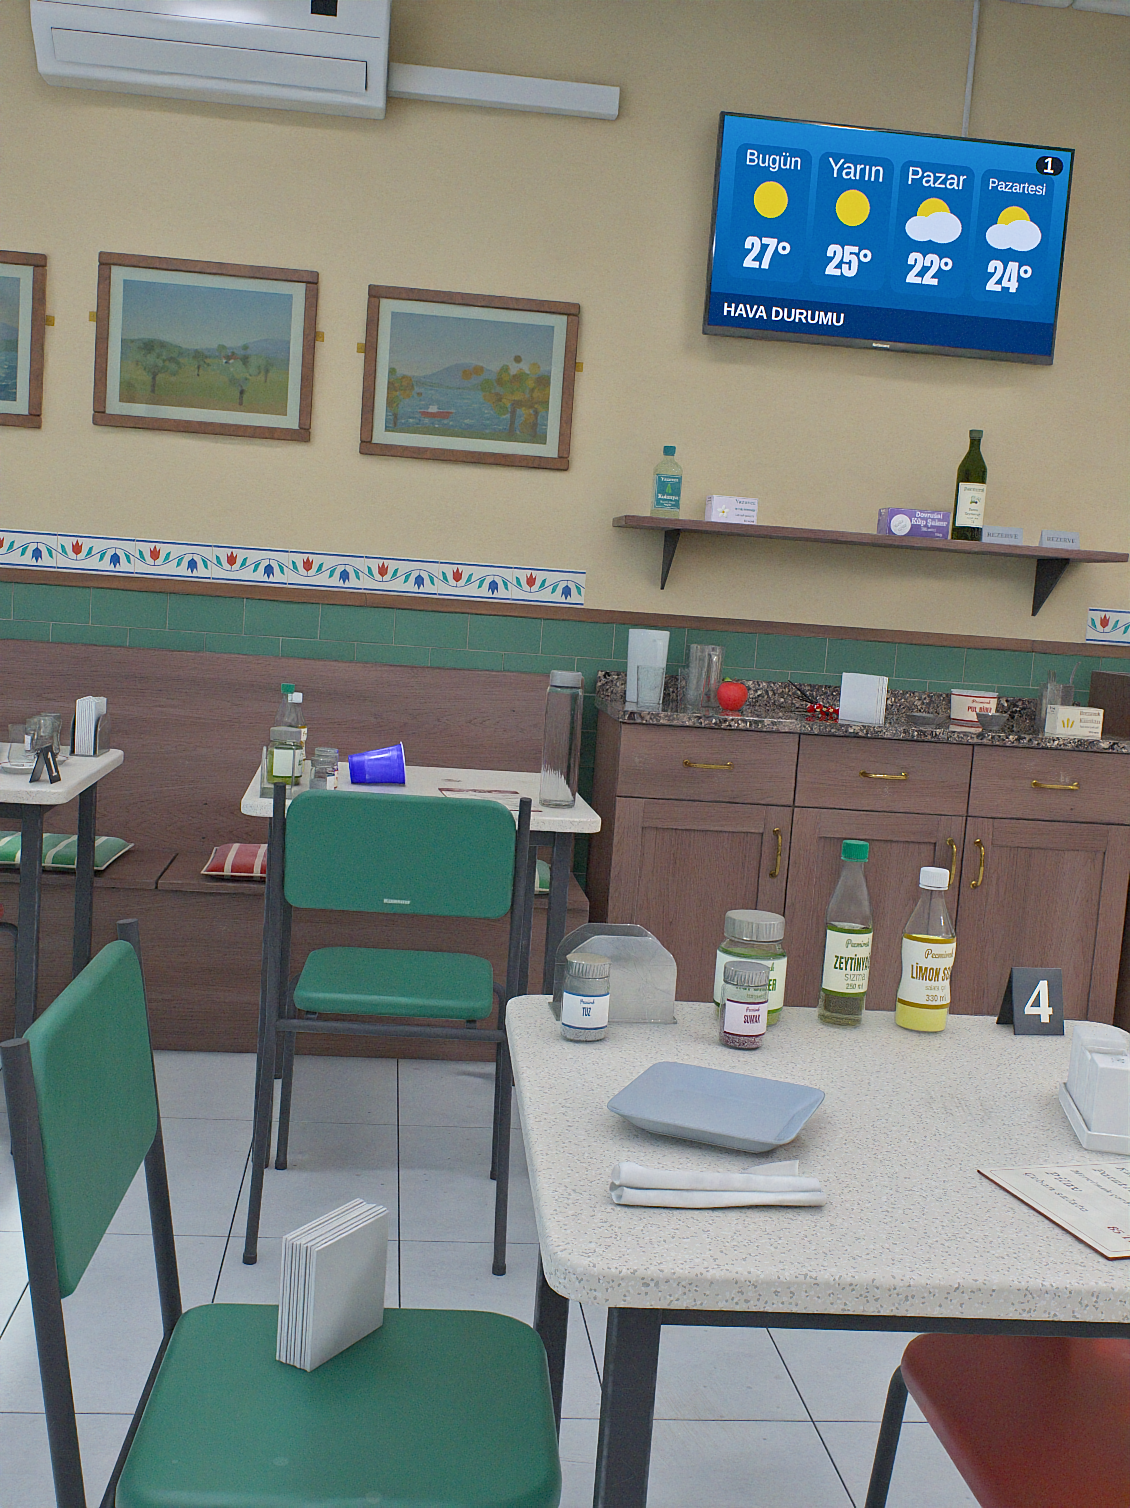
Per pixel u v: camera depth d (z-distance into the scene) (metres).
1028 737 3.994
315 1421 1.367
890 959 4.047
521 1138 3.407
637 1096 1.365
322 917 3.839
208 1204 2.942
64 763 3.332
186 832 4.155
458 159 4.129
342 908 2.668
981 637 4.422
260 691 4.171
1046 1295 1.081
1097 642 4.463
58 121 4.014
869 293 4.198
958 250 4.210
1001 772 4.012
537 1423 1.389
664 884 3.961
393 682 4.210
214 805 4.162
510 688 4.246
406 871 2.655
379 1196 3.037
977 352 4.249
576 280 4.198
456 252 4.156
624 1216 1.144
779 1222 1.153
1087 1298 1.083
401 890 2.663
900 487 4.357
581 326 4.213
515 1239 2.884
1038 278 4.242
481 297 4.152
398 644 4.260
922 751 3.984
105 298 4.052
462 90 4.052
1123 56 4.284
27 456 4.101
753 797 3.951
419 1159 3.243
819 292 4.184
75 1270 1.223
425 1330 1.545
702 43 4.161
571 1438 2.226
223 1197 2.979
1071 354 4.364
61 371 4.085
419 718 4.219
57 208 4.038
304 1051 3.873
